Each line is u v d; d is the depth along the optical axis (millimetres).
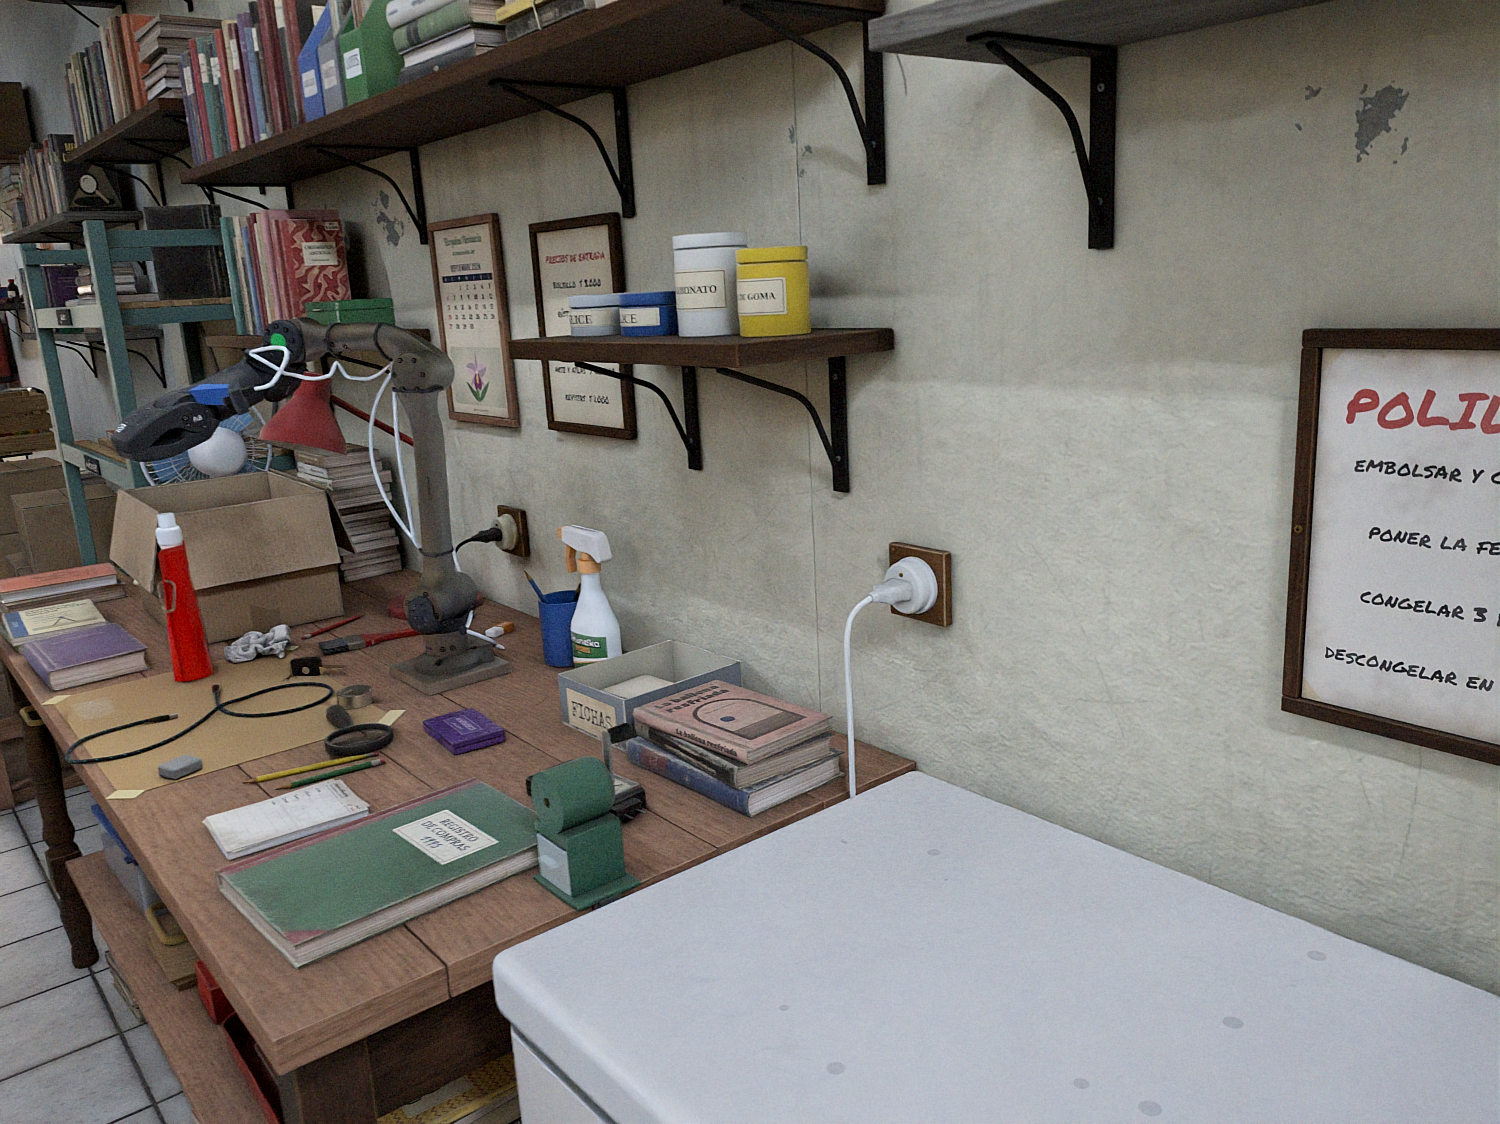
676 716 1393
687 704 1431
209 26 2641
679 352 1241
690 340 1270
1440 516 891
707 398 1599
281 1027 962
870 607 1425
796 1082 785
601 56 1377
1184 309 1032
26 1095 2167
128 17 2773
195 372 3511
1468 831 930
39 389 5755
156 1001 1982
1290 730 1031
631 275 1683
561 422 1892
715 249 1306
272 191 2769
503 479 2124
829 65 1305
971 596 1293
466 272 2056
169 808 1396
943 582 1301
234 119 2266
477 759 1490
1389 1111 729
